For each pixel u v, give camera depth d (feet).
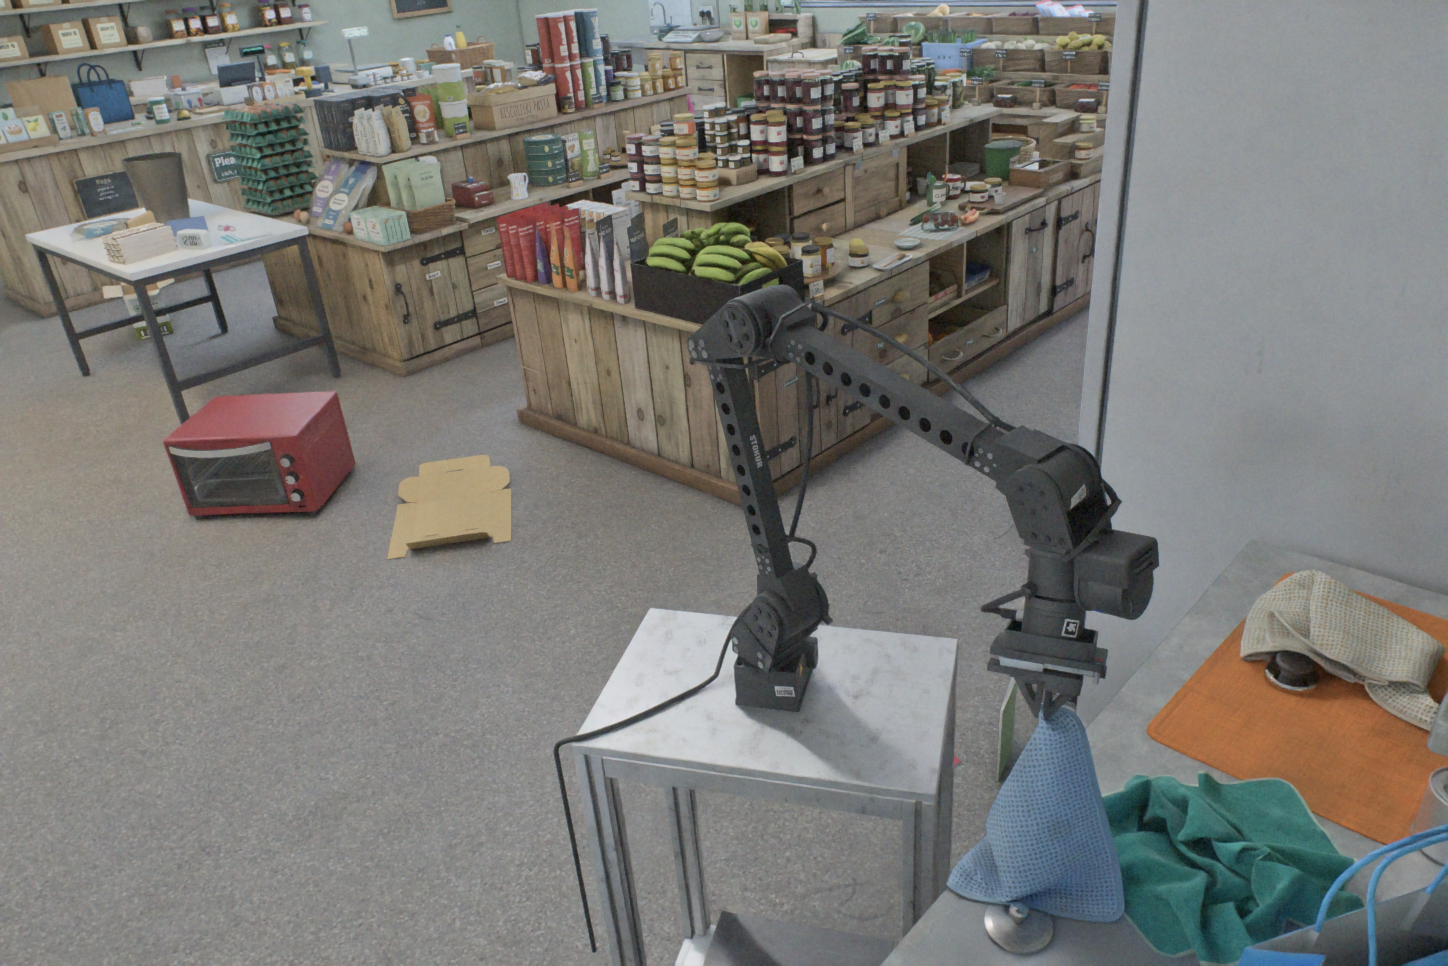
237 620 10.872
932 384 14.359
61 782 8.908
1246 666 4.692
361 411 15.463
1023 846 3.584
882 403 3.733
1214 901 3.613
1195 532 6.172
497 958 7.081
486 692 9.560
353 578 11.429
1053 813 3.547
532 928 7.273
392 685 9.746
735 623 5.042
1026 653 3.379
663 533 11.801
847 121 14.861
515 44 35.321
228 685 9.921
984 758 8.393
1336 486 5.531
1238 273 5.443
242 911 7.578
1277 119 5.048
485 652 10.090
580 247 13.592
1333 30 4.758
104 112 21.862
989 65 22.903
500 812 8.249
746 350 3.977
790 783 4.483
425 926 7.351
